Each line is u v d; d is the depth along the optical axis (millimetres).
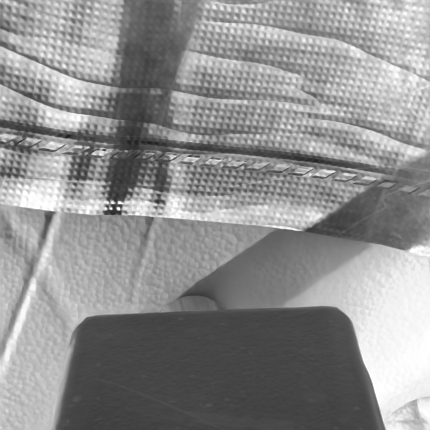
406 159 227
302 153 224
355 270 243
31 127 214
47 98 212
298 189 227
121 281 235
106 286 235
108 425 118
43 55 209
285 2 213
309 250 239
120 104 214
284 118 221
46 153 216
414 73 220
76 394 125
